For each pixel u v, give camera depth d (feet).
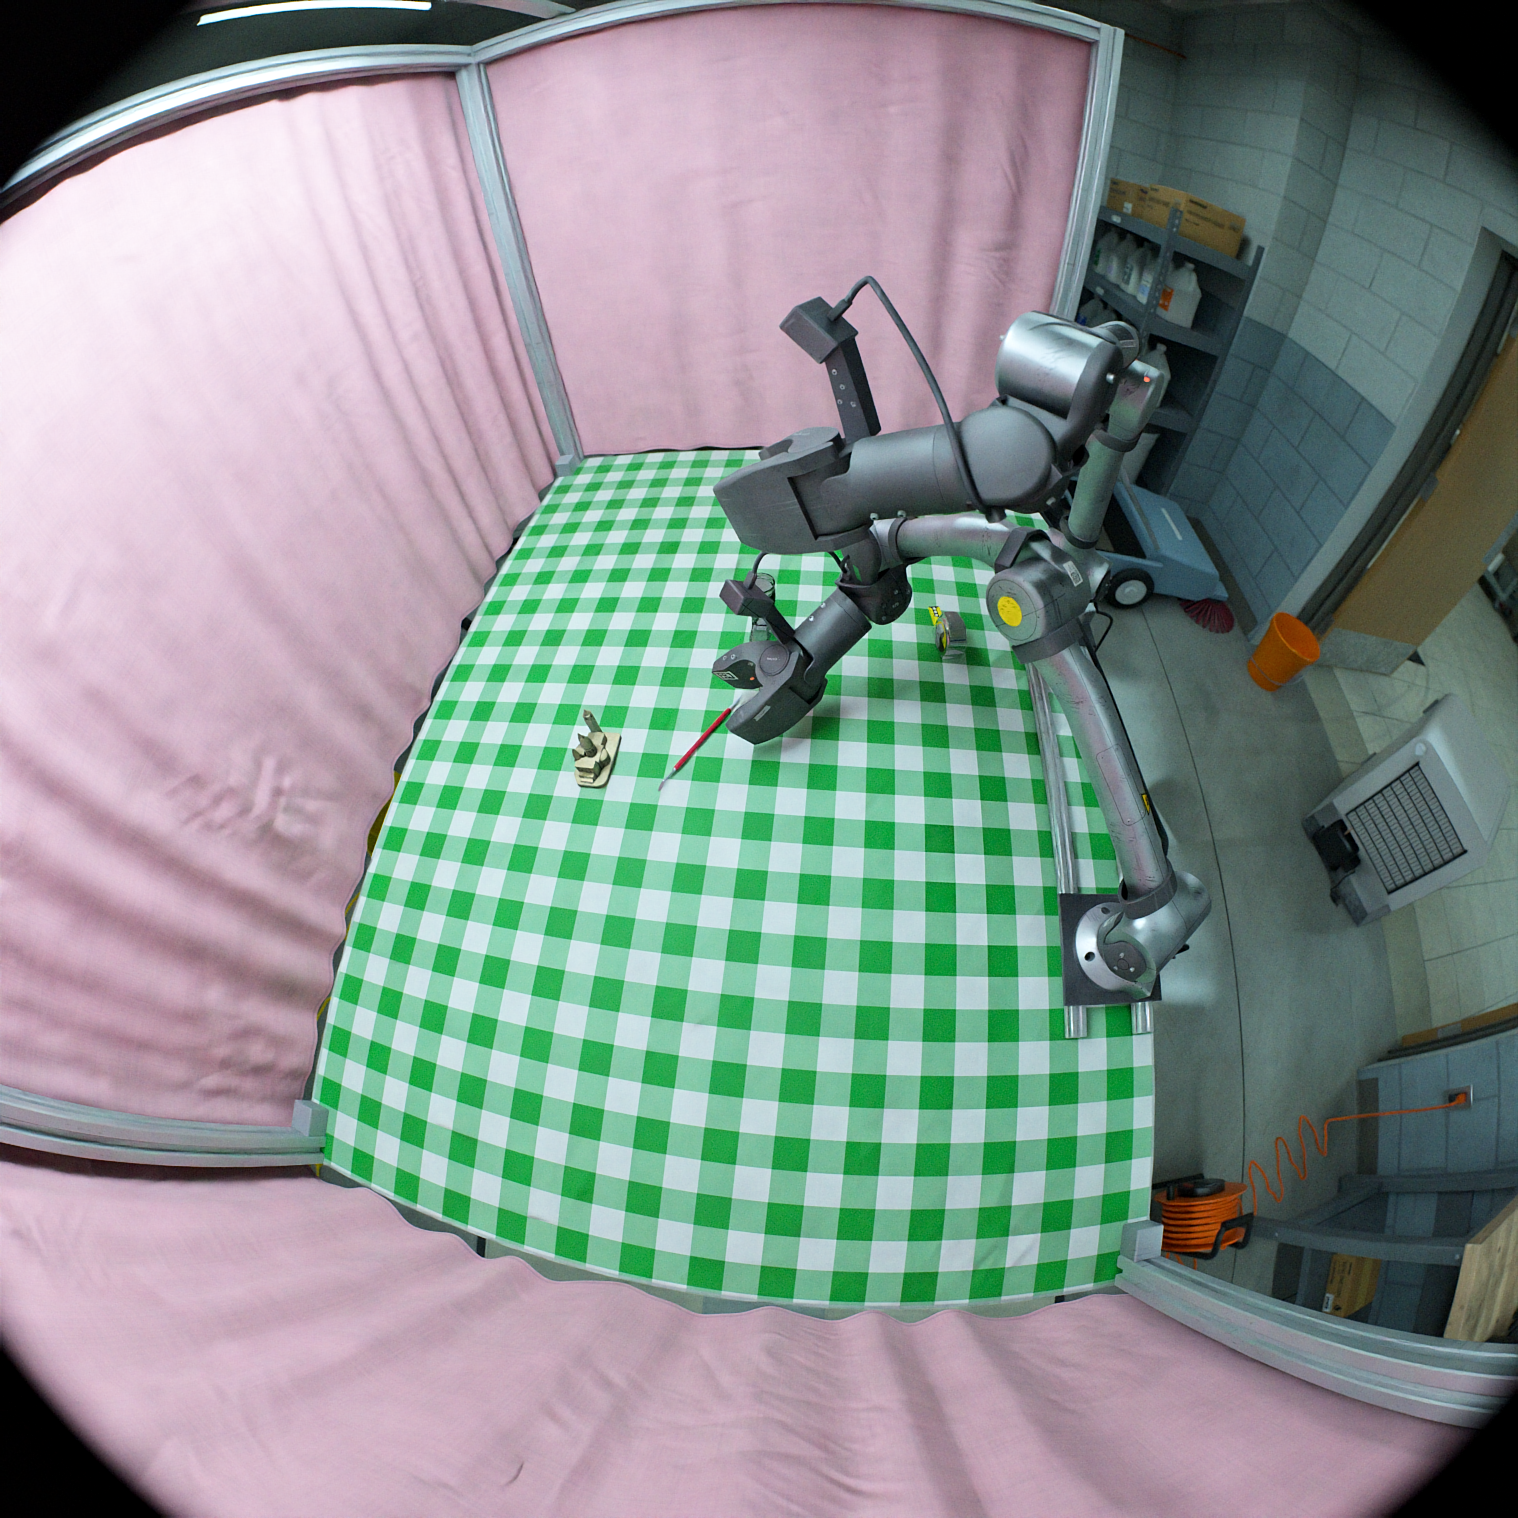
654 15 1.003
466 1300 1.024
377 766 2.301
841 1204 1.548
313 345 1.371
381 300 1.627
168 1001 1.075
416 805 2.358
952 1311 1.294
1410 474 3.225
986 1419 0.680
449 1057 1.804
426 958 2.001
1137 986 1.692
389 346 1.779
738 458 3.623
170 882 1.170
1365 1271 1.754
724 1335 1.185
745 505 1.389
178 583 1.109
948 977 1.926
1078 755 2.356
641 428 3.595
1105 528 7.222
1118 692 6.011
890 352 2.936
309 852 1.862
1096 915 1.865
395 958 1.997
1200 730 5.713
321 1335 0.576
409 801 2.370
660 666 2.684
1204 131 2.969
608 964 1.996
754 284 2.624
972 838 2.189
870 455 1.157
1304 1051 3.773
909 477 1.120
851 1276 1.411
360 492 1.893
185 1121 0.983
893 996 1.905
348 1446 0.278
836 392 1.150
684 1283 1.409
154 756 1.108
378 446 1.952
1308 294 3.428
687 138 1.780
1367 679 6.092
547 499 3.521
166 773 1.164
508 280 2.390
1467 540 3.372
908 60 1.252
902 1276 1.398
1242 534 6.307
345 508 1.843
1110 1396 0.665
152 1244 0.448
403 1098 1.708
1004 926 2.006
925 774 2.340
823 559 3.027
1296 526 5.089
